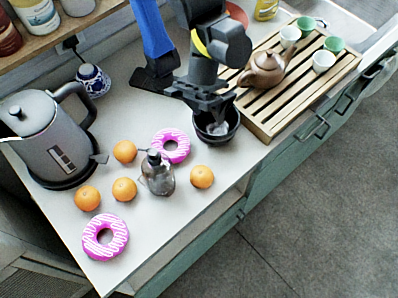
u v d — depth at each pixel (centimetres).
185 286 147.9
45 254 95.8
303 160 165.0
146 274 108.6
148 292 113.4
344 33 123.7
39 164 71.0
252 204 144.9
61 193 80.0
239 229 159.8
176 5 52.4
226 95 63.2
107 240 74.5
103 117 90.3
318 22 126.2
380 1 117.4
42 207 78.4
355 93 128.1
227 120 86.8
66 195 79.7
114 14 93.2
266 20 107.6
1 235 75.4
